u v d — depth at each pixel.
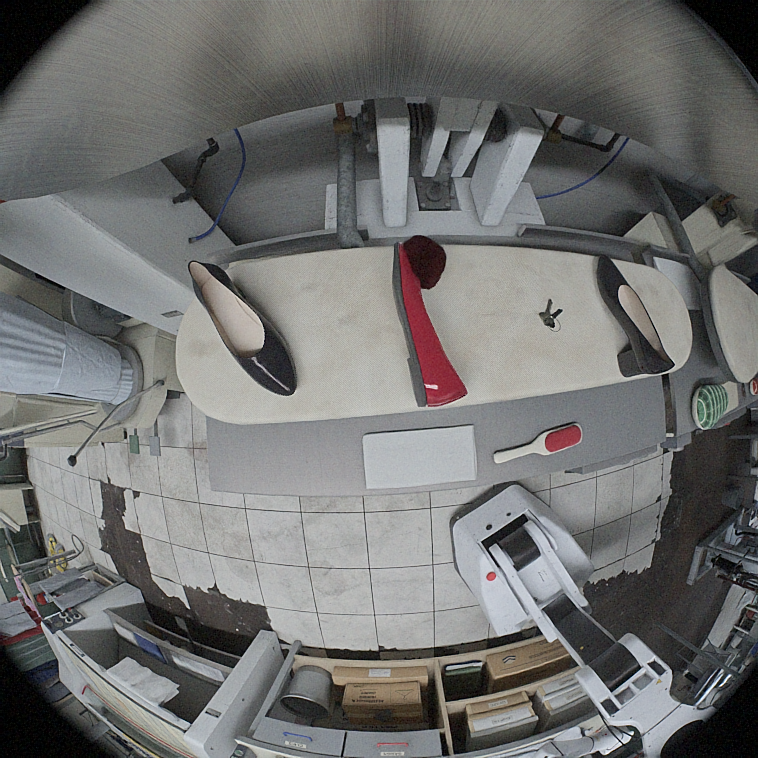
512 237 0.679
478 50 0.129
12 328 0.194
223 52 0.095
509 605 0.896
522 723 0.456
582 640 0.498
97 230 0.363
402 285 0.373
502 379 0.430
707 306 0.474
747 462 1.147
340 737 0.483
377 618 1.241
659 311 0.435
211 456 0.621
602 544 1.241
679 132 0.131
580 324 0.436
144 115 0.129
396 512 1.340
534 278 0.452
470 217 0.714
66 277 0.449
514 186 0.535
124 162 0.197
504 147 0.449
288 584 1.287
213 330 0.457
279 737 0.426
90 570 1.261
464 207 0.720
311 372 0.440
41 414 0.745
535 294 0.447
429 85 0.205
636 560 1.192
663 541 1.194
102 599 0.893
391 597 1.263
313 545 1.323
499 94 0.209
